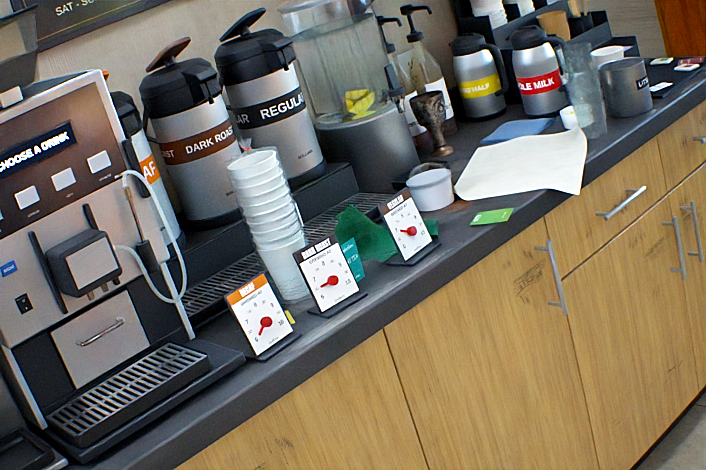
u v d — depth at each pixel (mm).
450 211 1887
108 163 1410
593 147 2000
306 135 2002
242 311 1490
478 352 1788
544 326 1916
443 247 1719
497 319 1816
